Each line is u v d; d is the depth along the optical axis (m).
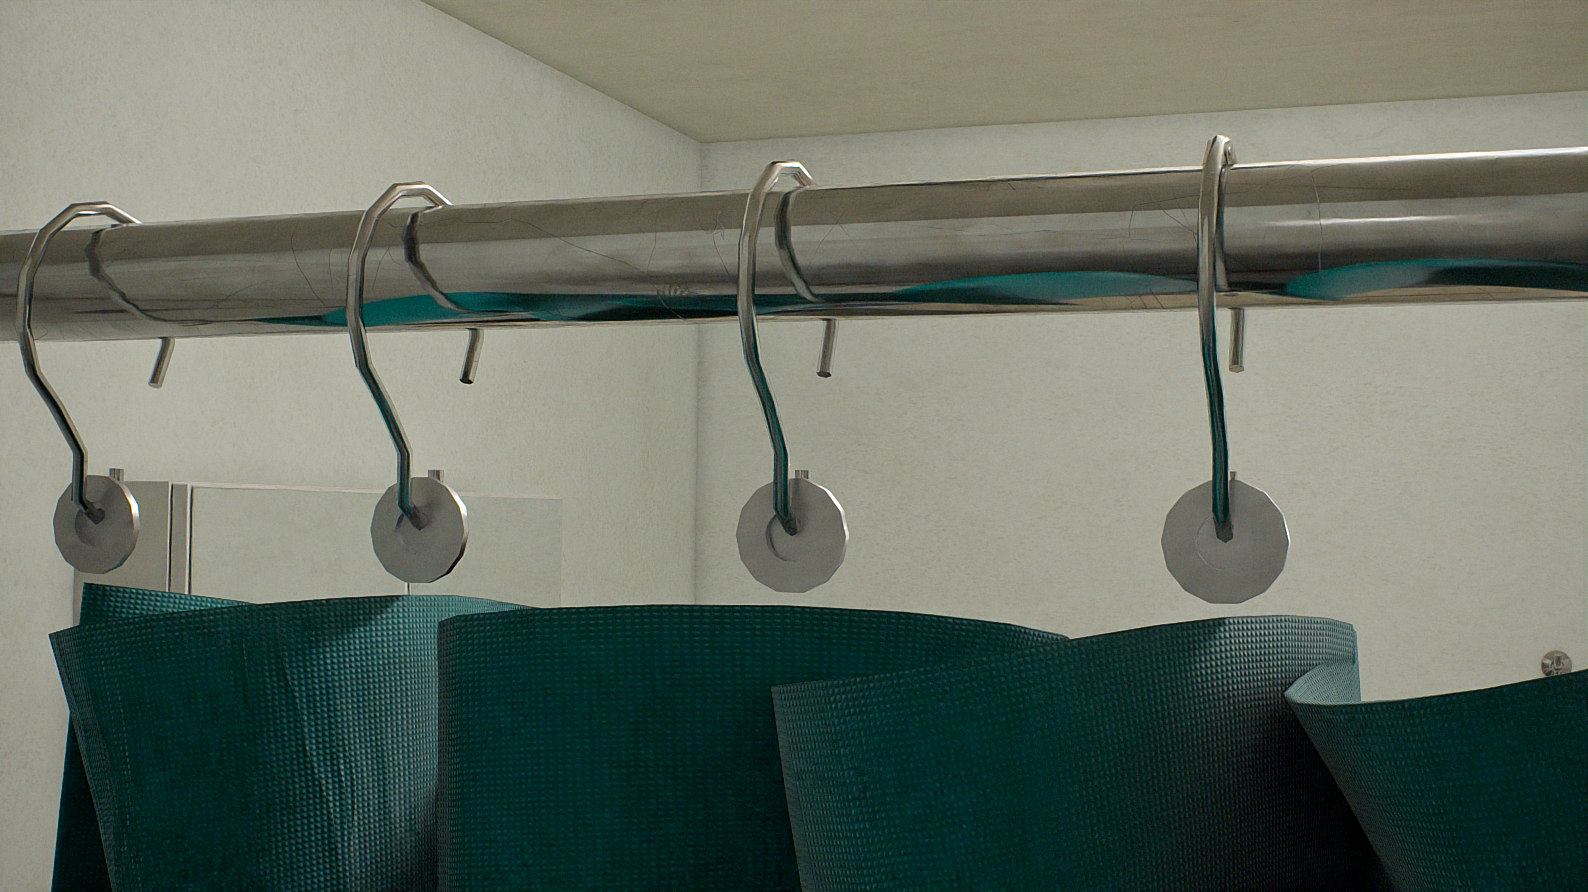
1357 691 0.369
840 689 0.284
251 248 0.375
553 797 0.337
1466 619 2.738
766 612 0.345
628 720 0.339
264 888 0.333
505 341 2.531
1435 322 2.771
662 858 0.337
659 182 3.022
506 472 2.533
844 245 0.331
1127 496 2.917
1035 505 2.967
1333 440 2.814
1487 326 2.746
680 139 3.105
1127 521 2.916
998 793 0.274
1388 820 0.267
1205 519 0.321
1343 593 2.800
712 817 0.340
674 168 3.080
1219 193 0.311
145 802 0.325
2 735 1.645
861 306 0.337
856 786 0.281
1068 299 0.323
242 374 1.979
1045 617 2.953
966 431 3.010
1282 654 0.335
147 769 0.326
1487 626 2.728
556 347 2.675
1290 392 2.839
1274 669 0.332
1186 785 0.300
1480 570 2.735
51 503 1.706
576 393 2.735
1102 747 0.284
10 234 0.404
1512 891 0.245
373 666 0.362
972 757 0.274
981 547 2.994
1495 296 0.302
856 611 0.351
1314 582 2.815
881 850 0.278
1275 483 2.841
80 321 0.393
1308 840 0.348
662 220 0.345
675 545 3.081
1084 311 0.327
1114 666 0.290
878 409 3.063
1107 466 2.930
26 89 1.675
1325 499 2.815
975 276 0.325
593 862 0.336
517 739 0.339
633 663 0.341
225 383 1.951
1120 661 0.291
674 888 0.337
